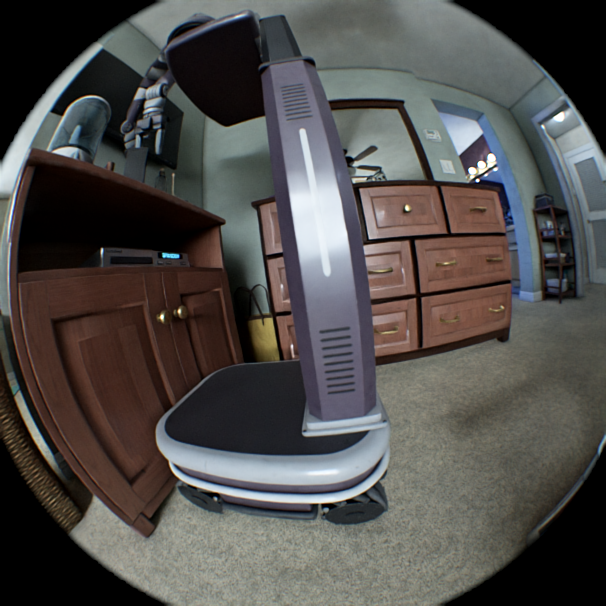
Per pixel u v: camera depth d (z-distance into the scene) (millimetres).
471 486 207
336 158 227
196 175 1241
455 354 840
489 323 749
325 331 249
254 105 448
